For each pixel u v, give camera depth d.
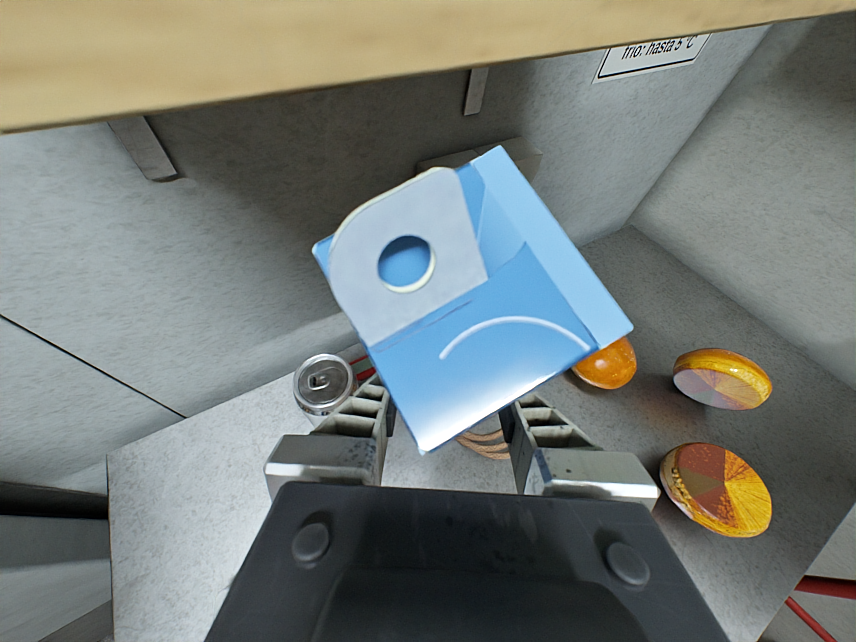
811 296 0.563
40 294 0.255
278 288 0.377
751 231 0.599
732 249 0.633
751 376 0.429
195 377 0.420
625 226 0.800
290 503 0.059
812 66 0.473
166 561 0.356
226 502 0.390
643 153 0.579
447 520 0.057
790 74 0.493
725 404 0.478
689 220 0.677
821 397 0.534
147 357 0.356
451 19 0.055
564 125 0.417
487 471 0.431
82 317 0.286
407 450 0.439
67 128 0.195
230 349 0.414
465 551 0.053
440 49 0.058
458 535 0.055
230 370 0.446
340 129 0.276
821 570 0.713
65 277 0.255
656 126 0.533
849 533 0.644
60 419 0.359
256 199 0.285
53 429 0.365
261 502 0.393
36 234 0.225
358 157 0.304
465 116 0.330
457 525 0.056
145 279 0.288
